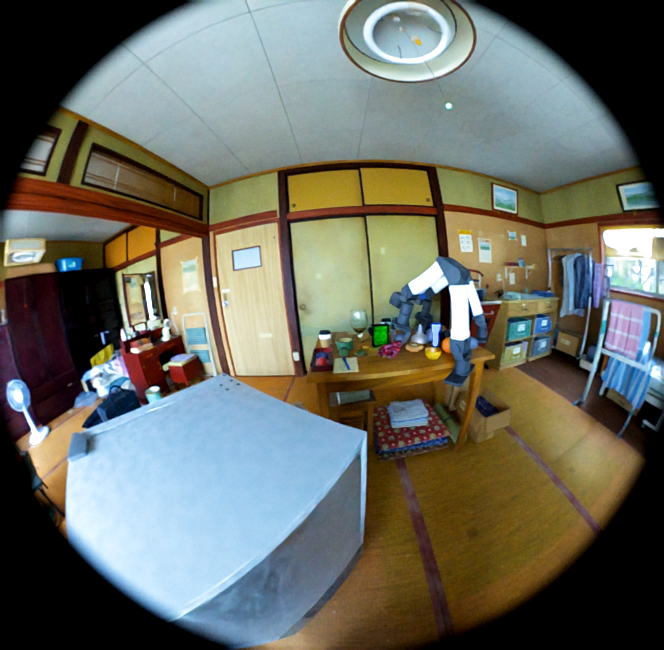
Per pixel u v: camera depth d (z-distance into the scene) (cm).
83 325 142.1
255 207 193.6
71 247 128.5
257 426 30.8
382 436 104.8
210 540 9.8
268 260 205.9
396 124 115.0
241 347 226.2
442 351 91.1
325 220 200.4
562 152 66.5
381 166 182.0
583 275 113.9
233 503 15.4
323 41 37.3
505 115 65.9
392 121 111.5
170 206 134.2
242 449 25.0
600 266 85.7
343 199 195.2
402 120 108.6
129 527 6.4
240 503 15.6
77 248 141.7
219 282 211.3
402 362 85.8
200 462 21.0
